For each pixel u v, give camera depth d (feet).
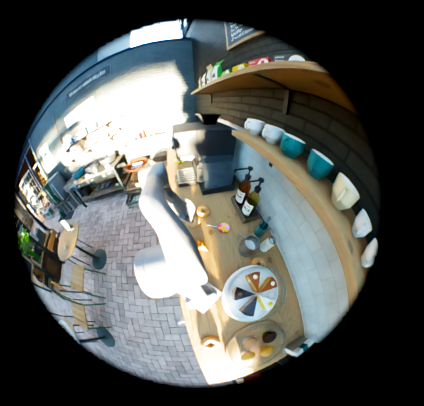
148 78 3.317
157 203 0.410
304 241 1.129
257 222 2.166
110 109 3.972
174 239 0.347
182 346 1.796
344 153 0.360
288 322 0.708
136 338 1.743
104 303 2.528
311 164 0.548
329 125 0.407
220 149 2.318
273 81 0.573
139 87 3.576
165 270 0.309
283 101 0.858
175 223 0.380
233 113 2.282
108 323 1.870
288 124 1.011
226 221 2.233
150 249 0.378
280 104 0.942
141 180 0.779
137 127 5.636
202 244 1.824
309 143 0.812
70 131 3.301
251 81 0.865
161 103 4.925
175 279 0.304
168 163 3.877
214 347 0.659
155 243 4.997
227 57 1.092
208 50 1.351
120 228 5.518
